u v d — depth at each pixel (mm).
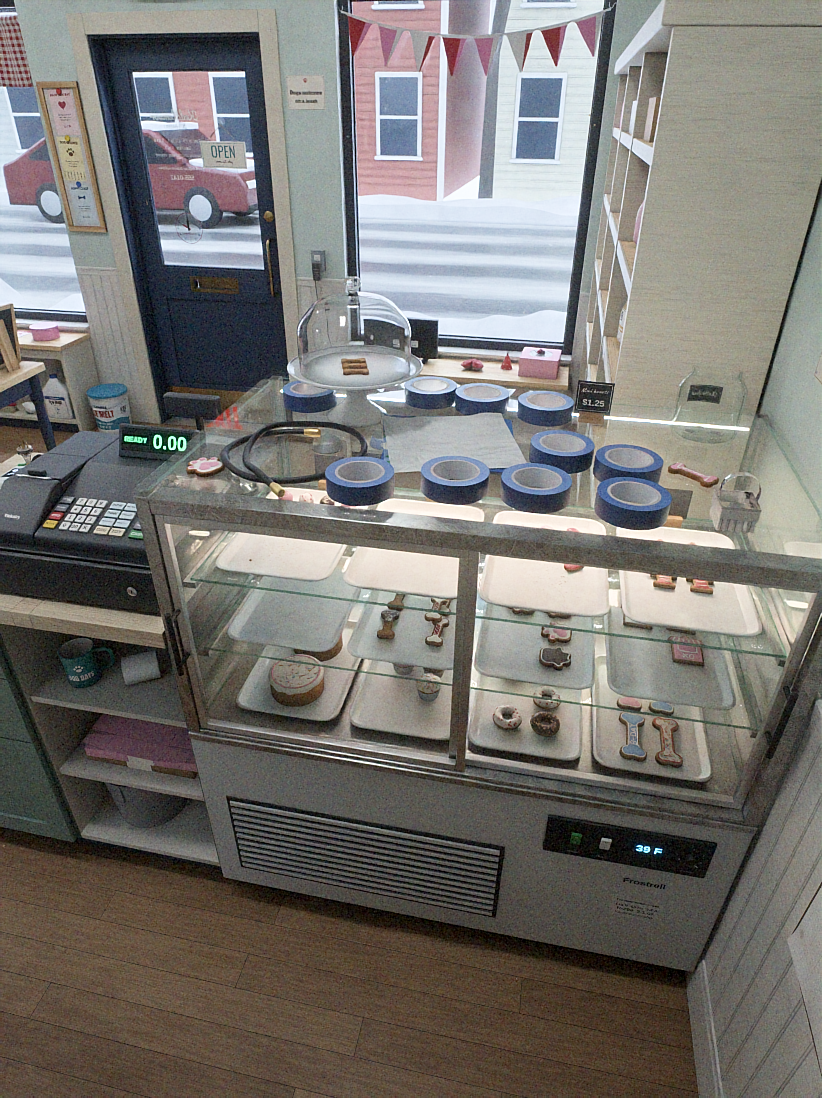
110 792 1869
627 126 2622
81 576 1406
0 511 1458
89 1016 1622
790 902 1181
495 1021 1624
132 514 1445
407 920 1826
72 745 1831
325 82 3425
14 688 1609
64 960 1729
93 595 1428
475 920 1698
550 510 1153
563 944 1678
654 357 1648
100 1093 1494
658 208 1485
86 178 3894
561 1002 1660
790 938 1113
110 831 1918
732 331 1584
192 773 1752
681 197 1466
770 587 1091
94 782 1949
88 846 1998
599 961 1741
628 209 2132
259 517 1187
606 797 1382
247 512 1187
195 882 1909
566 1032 1605
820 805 1114
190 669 1430
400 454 1334
